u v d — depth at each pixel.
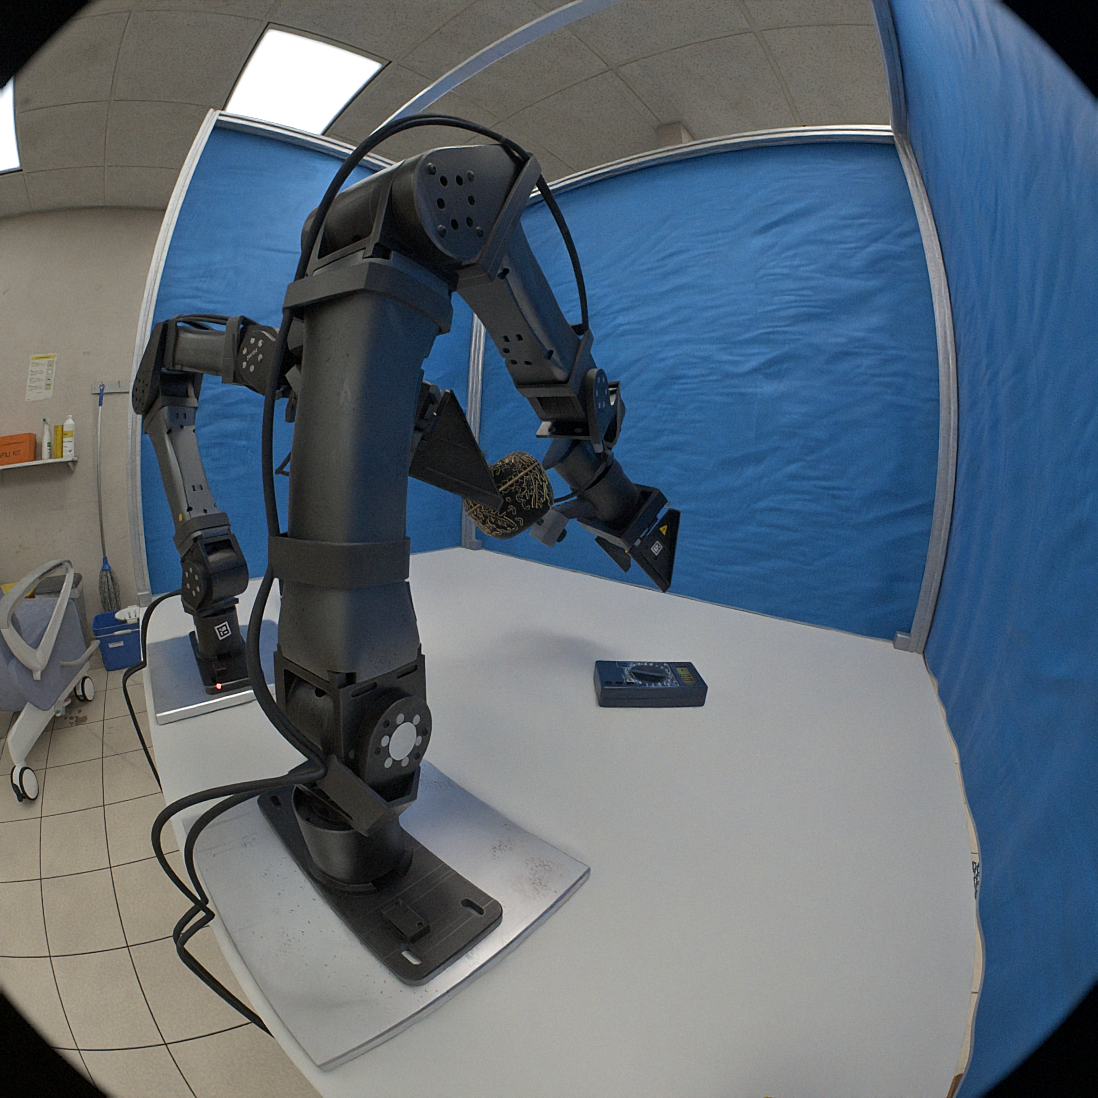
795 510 0.725
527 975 0.157
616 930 0.190
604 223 0.886
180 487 0.387
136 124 0.625
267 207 0.625
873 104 0.735
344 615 0.171
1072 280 0.097
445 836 0.250
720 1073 0.080
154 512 0.608
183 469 0.393
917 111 0.263
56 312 1.097
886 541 0.619
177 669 0.388
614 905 0.210
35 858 0.330
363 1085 0.069
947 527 0.520
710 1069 0.085
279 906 0.161
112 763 0.893
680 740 0.398
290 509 0.181
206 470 0.687
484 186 0.178
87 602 1.606
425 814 0.269
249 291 0.666
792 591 0.743
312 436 0.171
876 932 0.141
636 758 0.371
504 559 1.153
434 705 0.444
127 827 0.684
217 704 0.355
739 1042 0.098
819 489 0.694
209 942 0.485
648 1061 0.097
